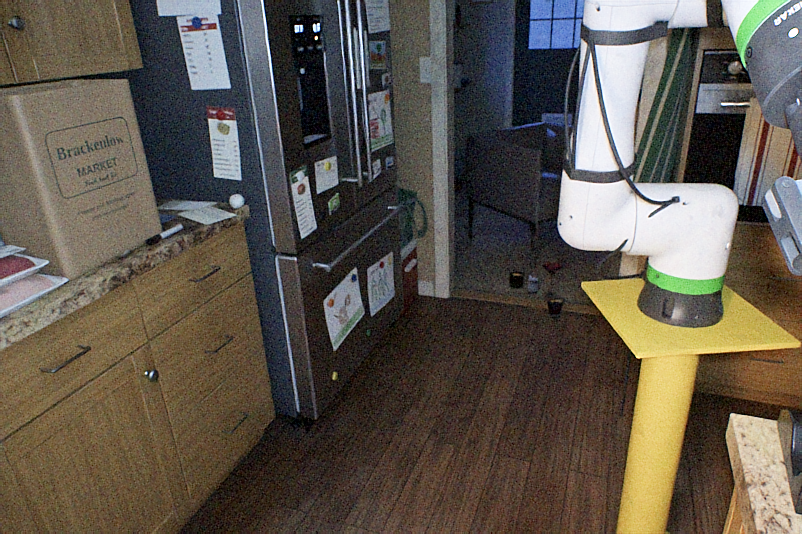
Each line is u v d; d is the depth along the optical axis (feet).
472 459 6.540
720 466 6.287
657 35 2.777
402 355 8.621
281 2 5.219
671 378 3.724
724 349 3.269
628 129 3.066
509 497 6.004
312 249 6.250
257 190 5.774
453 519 5.770
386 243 8.280
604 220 3.338
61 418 4.090
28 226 4.059
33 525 3.971
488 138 11.610
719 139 6.029
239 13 5.113
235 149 5.660
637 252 3.445
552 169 11.982
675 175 6.639
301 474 6.430
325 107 6.267
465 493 6.078
